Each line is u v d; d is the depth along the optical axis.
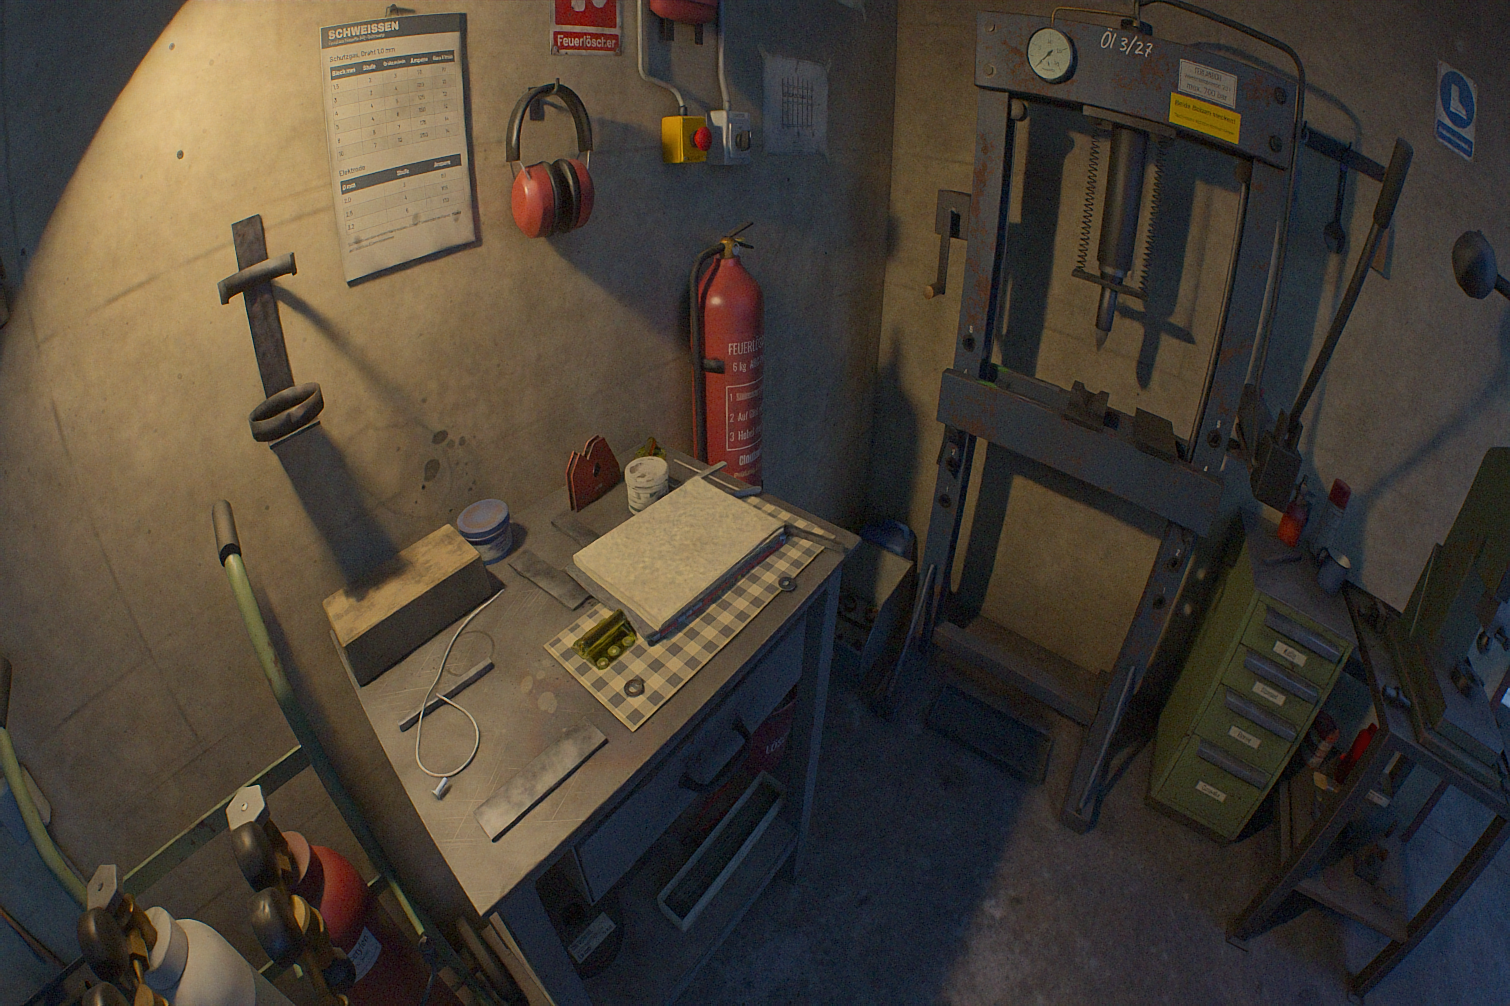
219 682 0.580
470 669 0.670
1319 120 0.743
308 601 0.684
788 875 1.314
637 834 0.653
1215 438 1.063
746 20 1.007
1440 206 0.533
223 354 0.501
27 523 0.304
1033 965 1.078
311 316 0.588
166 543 0.485
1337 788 0.946
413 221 0.660
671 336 1.148
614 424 1.097
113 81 0.267
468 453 0.855
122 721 0.449
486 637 0.715
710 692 0.655
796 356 1.548
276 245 0.518
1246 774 1.060
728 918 1.051
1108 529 1.606
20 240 0.227
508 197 0.768
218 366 0.499
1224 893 1.080
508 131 0.699
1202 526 1.045
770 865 1.149
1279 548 1.081
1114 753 1.522
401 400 0.734
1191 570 1.434
